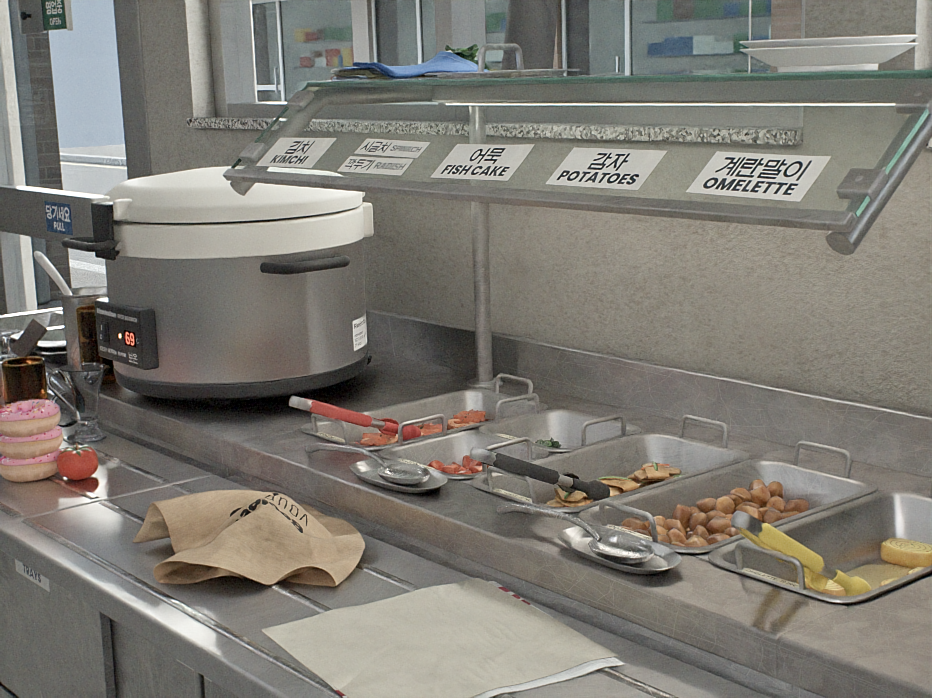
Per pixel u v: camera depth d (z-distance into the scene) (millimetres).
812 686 1236
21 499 1919
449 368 2406
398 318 2500
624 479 1820
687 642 1346
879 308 1761
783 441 1872
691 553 1484
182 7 2979
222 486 1949
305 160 1833
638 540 1474
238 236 2094
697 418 1884
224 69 2991
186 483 1968
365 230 2385
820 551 1566
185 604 1515
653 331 2065
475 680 1299
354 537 1668
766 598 1346
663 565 1434
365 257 2601
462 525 1594
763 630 1273
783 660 1257
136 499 1902
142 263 2134
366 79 1934
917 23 1666
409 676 1319
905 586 1366
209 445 2031
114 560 1666
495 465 1626
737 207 1264
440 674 1317
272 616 1480
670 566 1418
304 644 1400
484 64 1876
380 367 2432
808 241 1829
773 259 1877
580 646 1370
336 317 2208
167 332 2138
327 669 1340
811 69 1444
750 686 1287
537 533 1551
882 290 1754
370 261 2591
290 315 2147
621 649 1370
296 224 2126
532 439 2054
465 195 1546
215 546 1578
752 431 1910
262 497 1667
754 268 1903
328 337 2198
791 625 1281
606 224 2107
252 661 1369
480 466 1889
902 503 1637
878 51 1413
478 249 2226
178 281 2114
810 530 1553
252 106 2927
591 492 1710
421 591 1524
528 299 2268
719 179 1311
